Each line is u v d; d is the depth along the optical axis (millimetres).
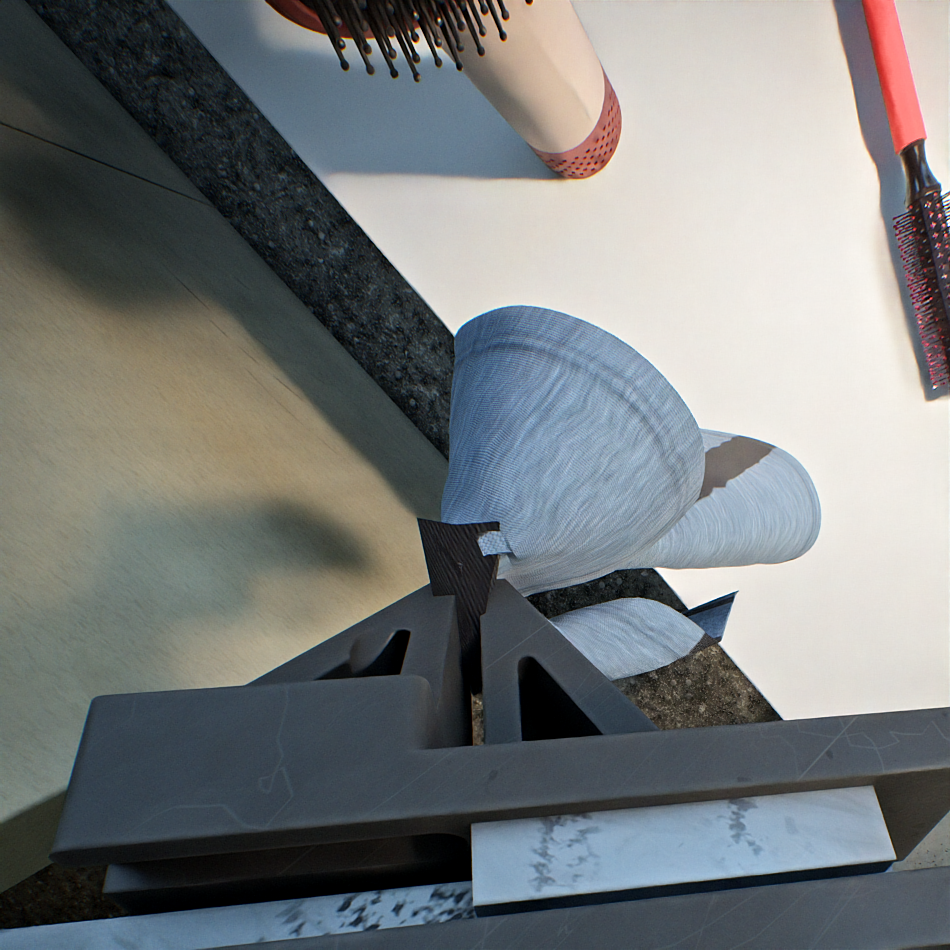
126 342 811
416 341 1256
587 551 134
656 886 71
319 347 1197
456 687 106
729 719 1398
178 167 1223
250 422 901
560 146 432
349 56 485
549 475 121
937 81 441
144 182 1090
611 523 132
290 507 852
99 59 1187
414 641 100
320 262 1238
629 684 1406
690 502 158
